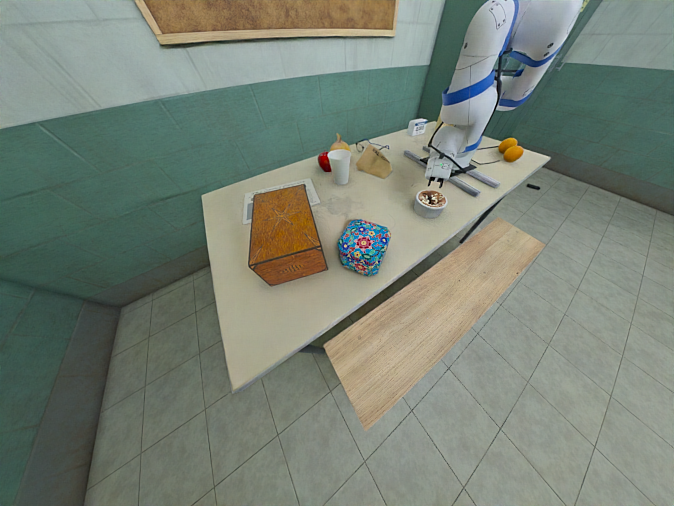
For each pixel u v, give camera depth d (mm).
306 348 547
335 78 939
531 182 1902
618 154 1598
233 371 282
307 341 314
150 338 964
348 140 1277
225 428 718
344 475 625
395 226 493
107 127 597
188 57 602
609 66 1414
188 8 525
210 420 735
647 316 934
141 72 563
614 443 631
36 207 611
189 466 643
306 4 671
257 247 325
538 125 1982
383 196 587
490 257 750
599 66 1455
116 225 802
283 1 631
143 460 652
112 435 698
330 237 474
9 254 641
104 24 465
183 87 645
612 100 1485
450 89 368
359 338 565
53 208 640
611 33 1330
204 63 635
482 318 984
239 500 588
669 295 1005
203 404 771
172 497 590
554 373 795
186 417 741
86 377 768
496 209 1607
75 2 419
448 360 860
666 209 1502
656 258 1189
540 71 336
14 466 496
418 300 640
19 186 556
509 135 2094
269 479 622
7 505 453
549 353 851
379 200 573
